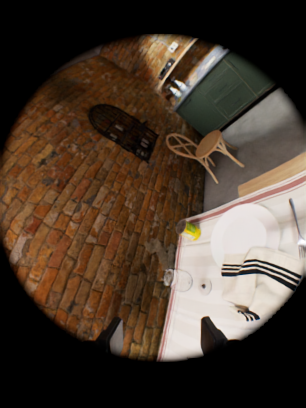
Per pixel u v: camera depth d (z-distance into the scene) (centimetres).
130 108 192.5
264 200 49.9
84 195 116.6
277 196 46.2
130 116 184.2
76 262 96.3
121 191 136.6
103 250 107.8
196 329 46.7
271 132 148.8
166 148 201.6
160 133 208.6
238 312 35.4
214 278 52.4
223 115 213.6
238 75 164.6
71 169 116.9
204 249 63.6
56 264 87.7
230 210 59.0
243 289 39.5
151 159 175.7
